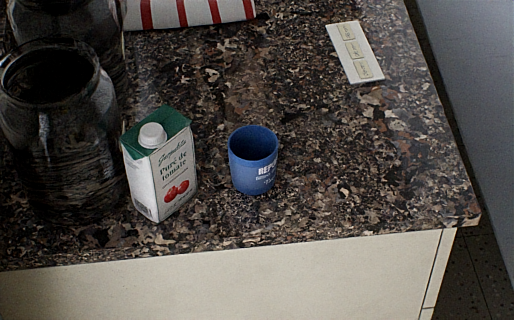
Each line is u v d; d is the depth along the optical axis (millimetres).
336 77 1172
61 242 986
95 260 993
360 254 1051
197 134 1100
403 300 1149
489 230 2092
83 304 1061
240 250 1013
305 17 1258
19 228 999
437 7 2299
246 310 1119
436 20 2262
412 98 1145
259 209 1018
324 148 1084
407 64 1190
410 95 1149
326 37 1228
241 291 1083
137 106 1134
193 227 1000
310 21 1252
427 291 1141
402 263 1078
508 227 1805
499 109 2040
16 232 995
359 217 1010
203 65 1188
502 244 1776
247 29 1240
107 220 1007
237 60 1195
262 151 1047
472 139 1975
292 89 1156
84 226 1001
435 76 2461
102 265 1002
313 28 1242
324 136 1098
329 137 1097
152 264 1013
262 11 1268
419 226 1020
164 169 947
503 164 1924
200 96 1147
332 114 1125
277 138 1096
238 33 1234
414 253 1064
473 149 1954
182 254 1005
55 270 998
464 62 2152
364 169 1061
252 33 1234
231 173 1027
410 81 1167
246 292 1086
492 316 1931
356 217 1010
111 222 1005
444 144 1089
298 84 1163
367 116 1122
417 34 2586
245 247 1010
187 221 1006
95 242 986
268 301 1109
